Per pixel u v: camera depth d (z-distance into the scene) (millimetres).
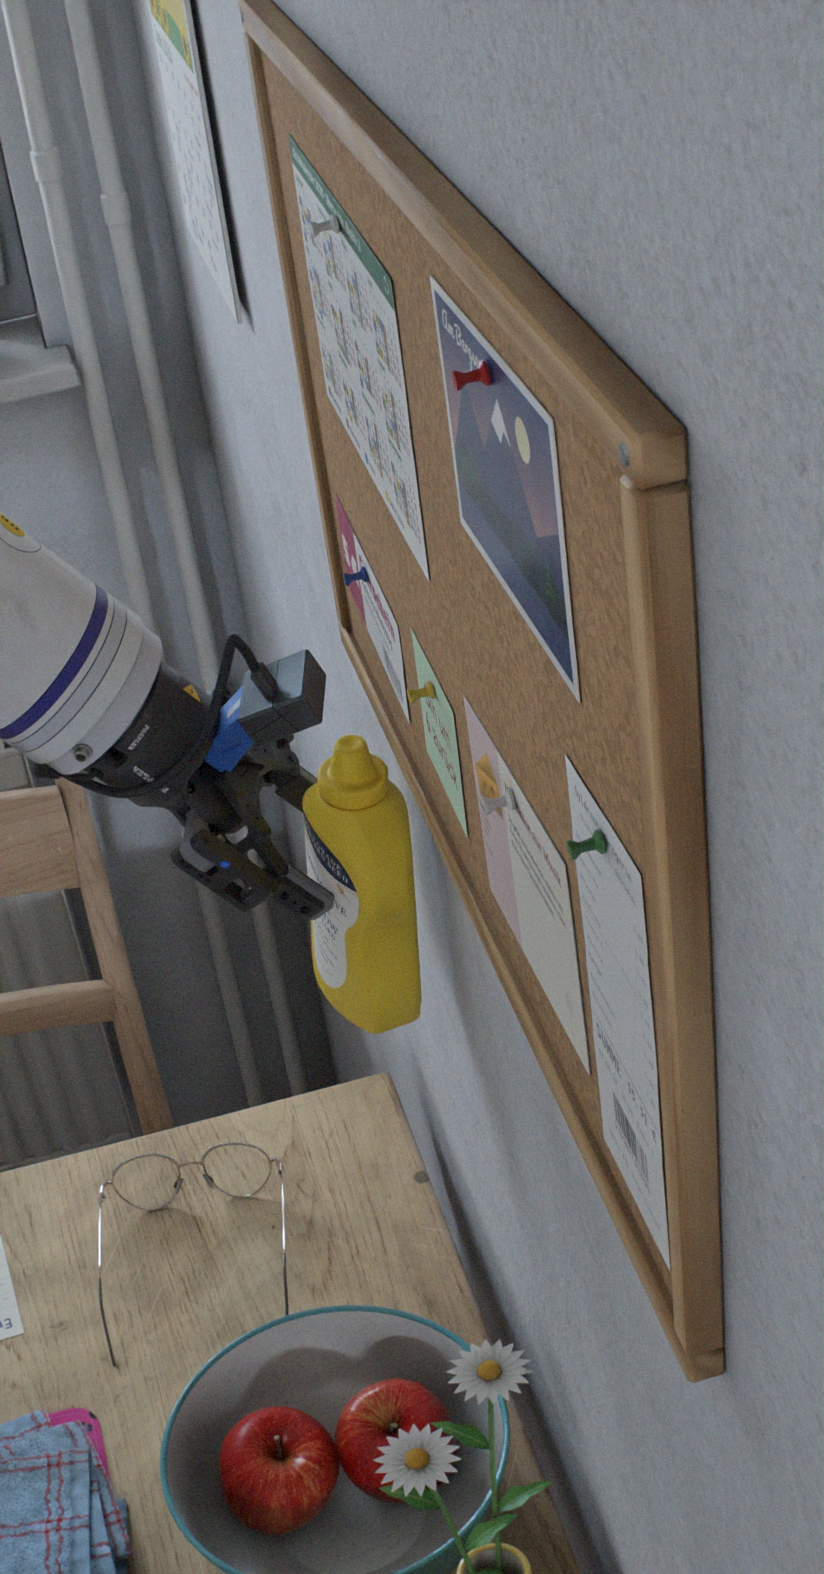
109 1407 1324
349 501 1087
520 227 638
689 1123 668
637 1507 1038
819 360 425
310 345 1087
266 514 1640
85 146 1807
